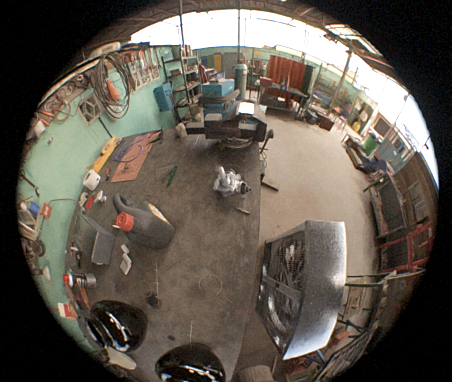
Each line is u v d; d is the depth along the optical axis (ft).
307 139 7.558
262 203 5.191
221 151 2.313
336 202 5.129
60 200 1.157
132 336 0.395
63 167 1.158
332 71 6.357
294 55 6.915
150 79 3.499
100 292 0.947
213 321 1.039
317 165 6.308
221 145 2.285
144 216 1.029
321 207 5.031
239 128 2.063
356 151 6.704
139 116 4.089
